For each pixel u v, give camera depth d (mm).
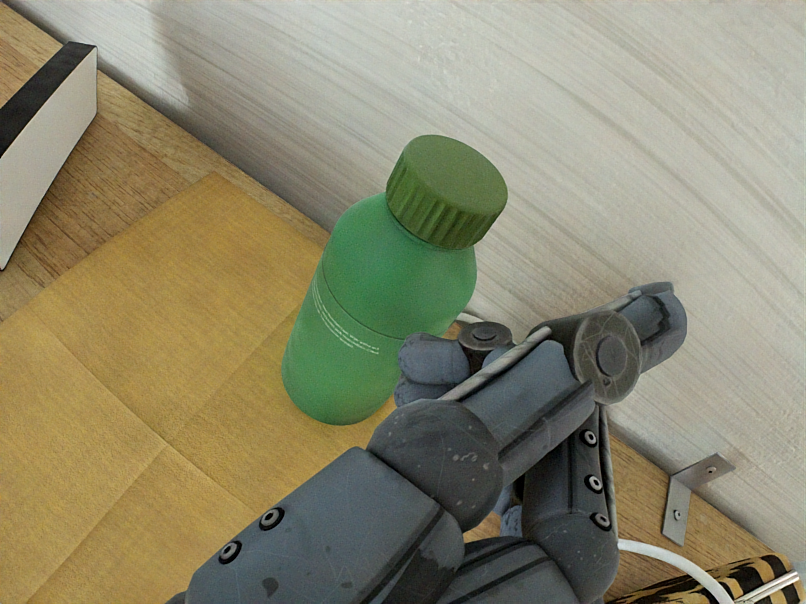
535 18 197
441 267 154
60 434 173
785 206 187
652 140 206
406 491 51
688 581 185
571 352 65
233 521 185
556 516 61
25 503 150
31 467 159
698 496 301
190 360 220
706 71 174
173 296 236
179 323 229
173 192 280
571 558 53
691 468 287
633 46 184
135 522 167
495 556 53
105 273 226
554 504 62
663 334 72
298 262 282
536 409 62
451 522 51
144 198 269
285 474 207
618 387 66
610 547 55
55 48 316
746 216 201
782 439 260
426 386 114
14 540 141
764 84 163
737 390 258
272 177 332
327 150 297
